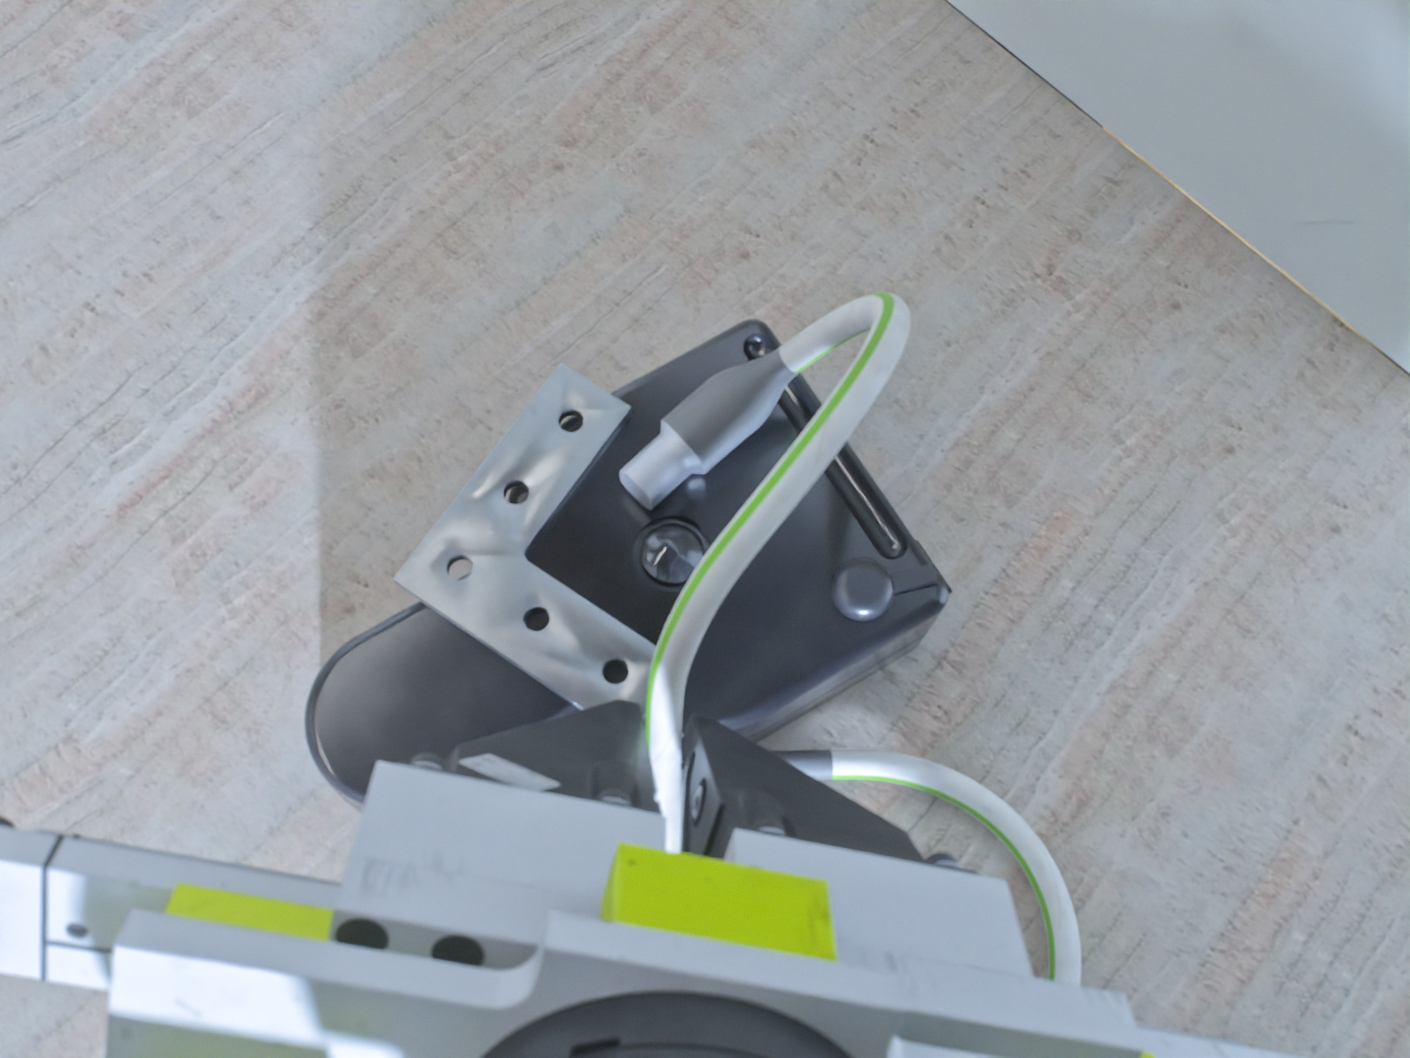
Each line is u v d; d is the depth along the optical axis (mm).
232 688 331
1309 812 337
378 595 341
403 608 341
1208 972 323
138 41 391
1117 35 374
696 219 383
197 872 198
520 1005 177
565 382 327
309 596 340
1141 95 382
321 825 322
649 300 373
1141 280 385
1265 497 365
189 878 196
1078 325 379
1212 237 391
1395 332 373
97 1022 305
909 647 337
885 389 369
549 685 305
